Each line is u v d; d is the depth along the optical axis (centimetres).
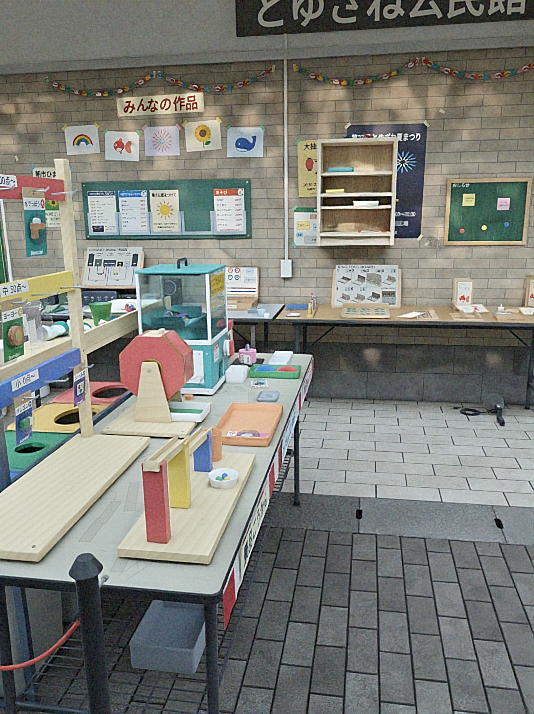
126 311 247.5
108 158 422.5
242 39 390.0
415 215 399.4
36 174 434.0
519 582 220.8
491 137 380.5
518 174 383.3
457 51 371.6
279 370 238.0
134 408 195.7
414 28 372.6
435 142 386.4
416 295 412.3
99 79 410.4
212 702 125.5
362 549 243.4
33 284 139.4
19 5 407.1
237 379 230.5
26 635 159.7
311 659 184.2
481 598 211.9
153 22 396.1
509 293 402.2
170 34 396.2
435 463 324.8
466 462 325.5
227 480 136.4
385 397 433.6
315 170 402.4
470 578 223.5
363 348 427.2
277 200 411.4
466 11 363.1
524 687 172.4
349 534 254.9
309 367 256.4
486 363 416.0
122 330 217.2
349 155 395.9
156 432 174.3
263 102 397.1
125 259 428.3
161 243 432.0
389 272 403.9
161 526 114.1
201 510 127.5
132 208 427.4
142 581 107.6
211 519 123.7
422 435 365.1
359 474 312.4
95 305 221.7
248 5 381.6
